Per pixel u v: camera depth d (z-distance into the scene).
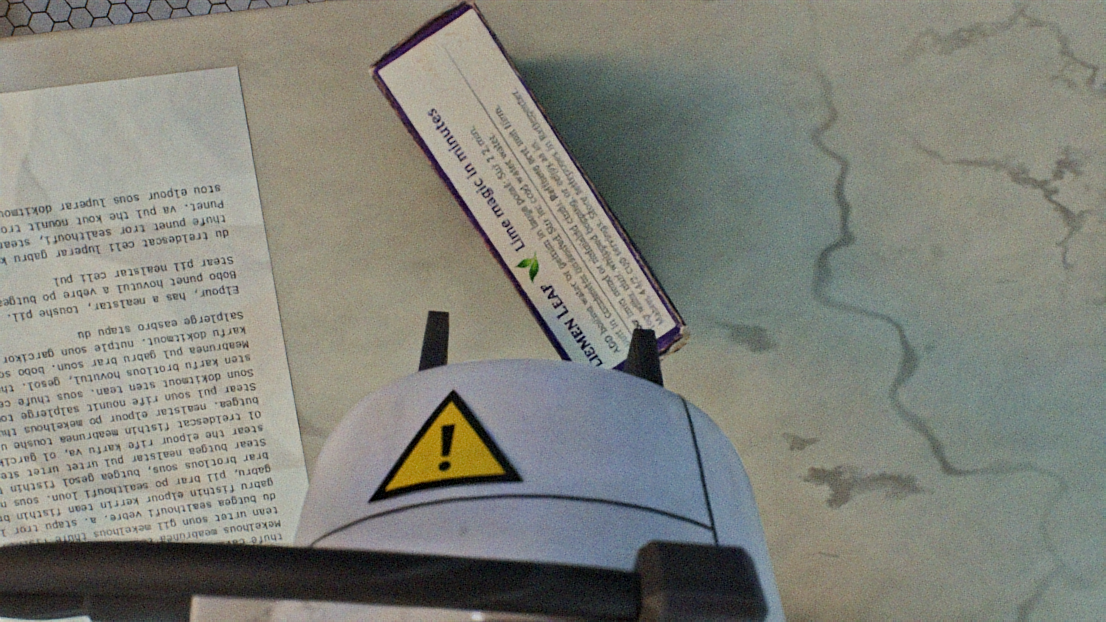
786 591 0.269
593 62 0.242
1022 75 0.251
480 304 0.250
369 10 0.236
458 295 0.249
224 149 0.238
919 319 0.260
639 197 0.248
